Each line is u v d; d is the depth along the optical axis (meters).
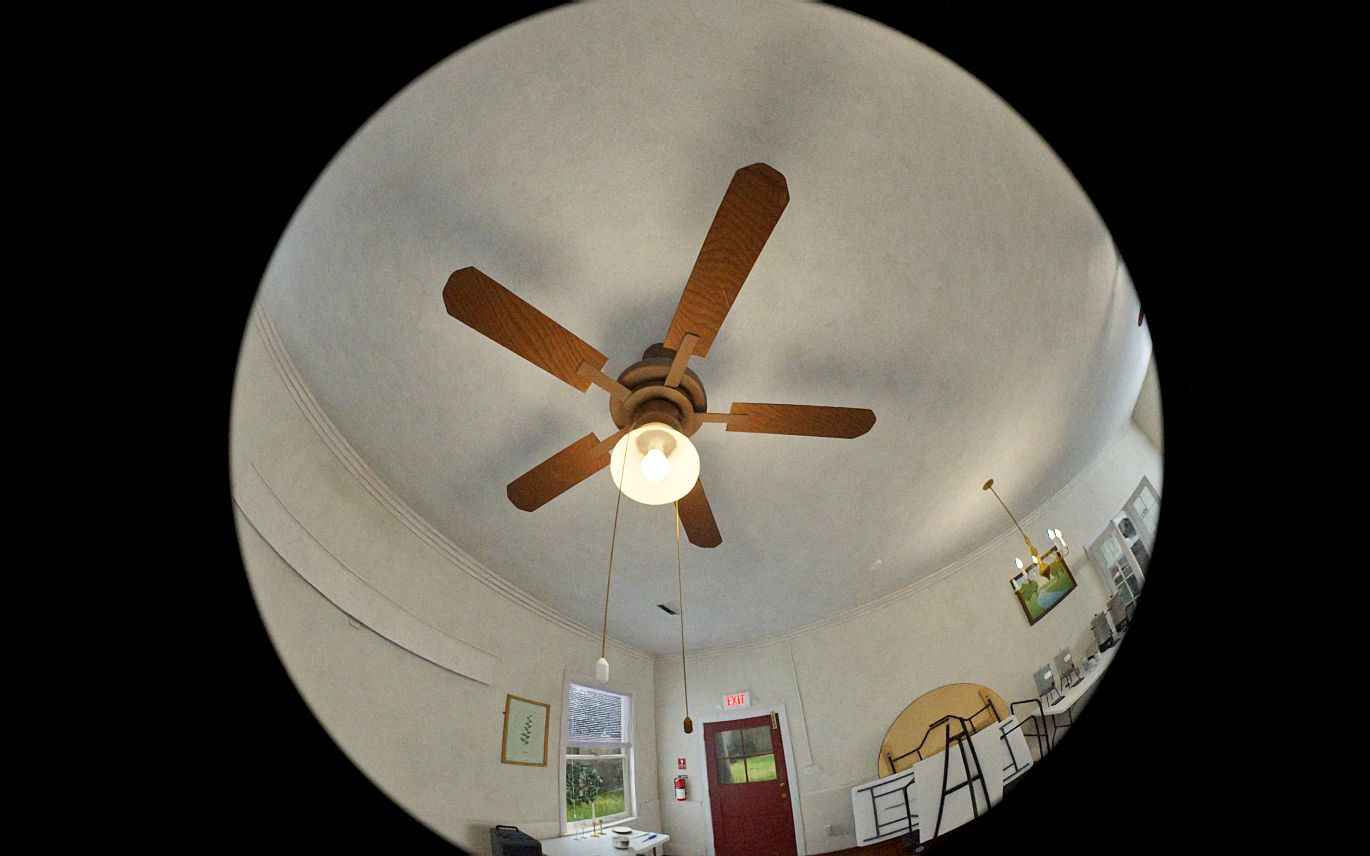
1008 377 1.198
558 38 0.265
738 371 1.159
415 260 0.705
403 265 0.699
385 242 0.608
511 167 0.595
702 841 1.487
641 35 0.318
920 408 1.316
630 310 0.981
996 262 0.798
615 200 0.737
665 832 1.659
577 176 0.666
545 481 0.949
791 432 0.901
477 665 1.472
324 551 0.789
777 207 0.514
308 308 0.594
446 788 0.631
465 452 1.299
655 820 1.772
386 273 0.691
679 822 1.764
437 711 1.029
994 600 2.237
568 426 1.260
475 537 1.755
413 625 1.187
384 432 1.158
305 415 0.854
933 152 0.549
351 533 1.069
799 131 0.592
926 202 0.700
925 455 1.536
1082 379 1.181
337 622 0.726
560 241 0.799
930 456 1.546
